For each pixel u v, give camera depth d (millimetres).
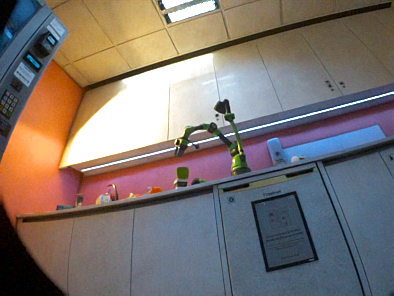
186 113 1917
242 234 985
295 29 2302
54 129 1969
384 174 994
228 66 2169
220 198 1112
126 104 2189
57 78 2147
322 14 2226
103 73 2414
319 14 2222
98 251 1082
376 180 989
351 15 2397
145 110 2066
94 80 2470
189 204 1141
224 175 1832
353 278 772
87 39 2044
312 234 915
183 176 1288
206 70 2212
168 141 1841
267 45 2228
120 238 1105
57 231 1202
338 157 1131
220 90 1992
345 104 1786
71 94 2315
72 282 990
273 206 1027
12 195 1345
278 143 1772
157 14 1983
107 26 1981
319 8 2165
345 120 1872
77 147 1991
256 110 1757
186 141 1336
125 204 1239
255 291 832
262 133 1968
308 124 1937
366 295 724
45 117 1890
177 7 1967
